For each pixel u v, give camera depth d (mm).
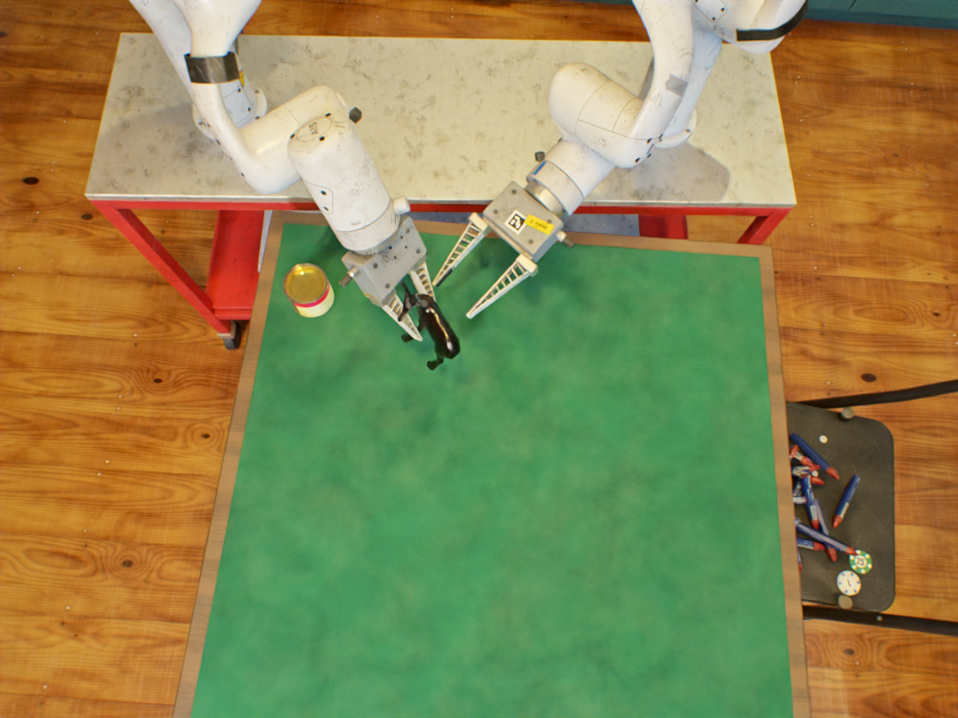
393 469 926
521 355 986
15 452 1653
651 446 947
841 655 1552
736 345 1001
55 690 1484
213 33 638
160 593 1556
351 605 867
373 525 901
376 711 828
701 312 1017
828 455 1241
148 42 1193
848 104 2073
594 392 971
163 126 1136
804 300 1848
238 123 1118
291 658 845
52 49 2060
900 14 2060
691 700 841
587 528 907
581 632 864
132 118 1139
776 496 928
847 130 2041
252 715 822
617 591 882
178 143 1125
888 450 1247
